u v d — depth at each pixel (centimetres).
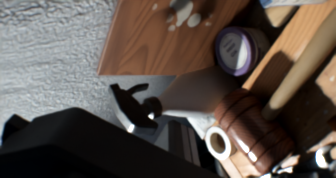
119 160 8.6
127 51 55.1
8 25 39.1
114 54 54.7
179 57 60.5
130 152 9.2
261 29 55.4
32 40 43.8
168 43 56.6
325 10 40.6
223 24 56.9
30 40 43.5
